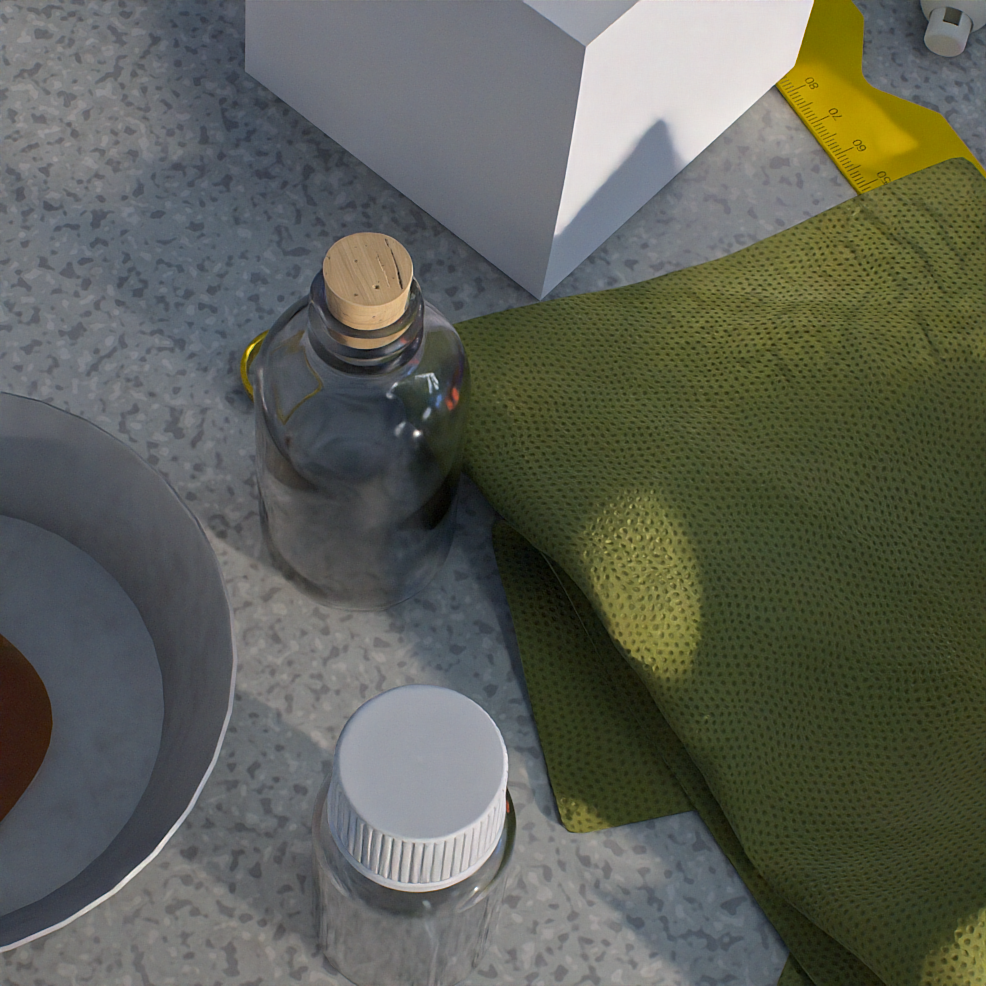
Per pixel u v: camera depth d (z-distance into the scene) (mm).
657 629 466
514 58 468
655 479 480
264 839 464
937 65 562
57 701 471
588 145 483
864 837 463
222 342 515
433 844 382
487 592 492
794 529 481
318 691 479
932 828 455
